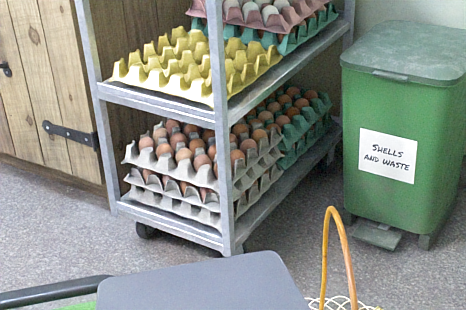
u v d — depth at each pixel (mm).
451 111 1607
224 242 1639
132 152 1740
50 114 1918
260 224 1935
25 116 1978
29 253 1872
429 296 1680
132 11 1872
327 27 1898
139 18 1903
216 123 1478
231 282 757
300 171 1904
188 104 1551
